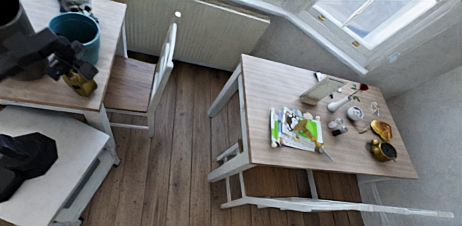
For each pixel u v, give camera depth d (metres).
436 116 1.494
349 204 0.915
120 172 1.462
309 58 1.671
